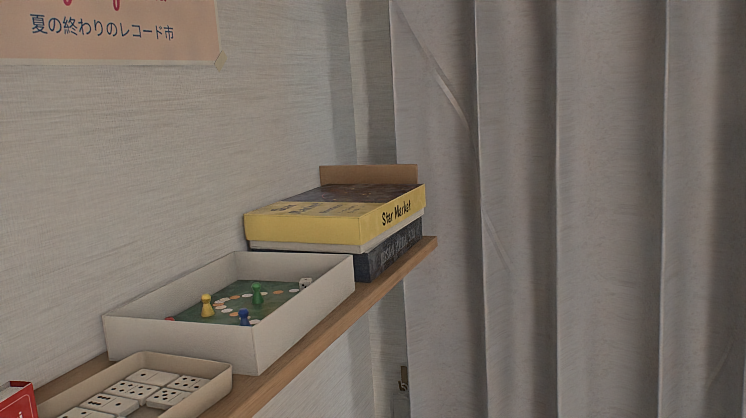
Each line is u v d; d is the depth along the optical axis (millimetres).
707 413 1125
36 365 640
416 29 1148
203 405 563
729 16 991
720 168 1039
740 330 1022
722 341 1084
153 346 669
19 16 616
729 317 1062
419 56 1158
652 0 992
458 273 1234
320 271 884
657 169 1015
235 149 956
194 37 861
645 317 1089
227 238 940
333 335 752
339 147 1295
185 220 851
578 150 1079
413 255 1031
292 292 850
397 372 1452
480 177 1100
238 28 959
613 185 1093
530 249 1180
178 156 836
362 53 1326
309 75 1171
